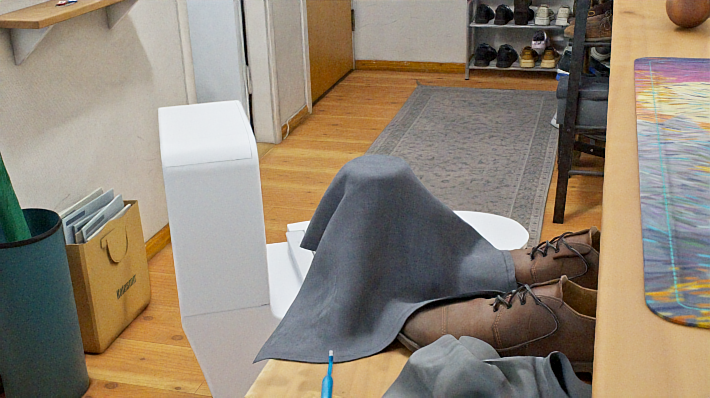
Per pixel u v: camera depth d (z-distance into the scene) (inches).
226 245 63.66
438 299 36.94
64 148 93.30
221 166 61.97
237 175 62.37
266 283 65.55
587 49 130.85
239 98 150.30
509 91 179.77
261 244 64.26
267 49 147.12
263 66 148.26
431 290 40.06
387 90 184.42
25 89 86.27
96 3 86.76
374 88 186.28
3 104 83.26
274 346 37.59
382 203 39.62
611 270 10.41
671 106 16.37
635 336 9.03
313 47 172.99
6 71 83.32
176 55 116.07
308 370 35.81
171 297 102.57
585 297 35.53
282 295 70.56
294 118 161.63
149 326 96.50
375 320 38.67
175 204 61.91
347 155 146.97
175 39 115.47
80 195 96.87
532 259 39.69
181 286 64.04
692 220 11.56
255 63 148.47
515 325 34.36
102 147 100.43
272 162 145.04
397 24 196.31
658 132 14.98
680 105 16.41
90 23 96.24
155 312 99.38
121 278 93.29
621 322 9.30
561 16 180.04
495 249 41.89
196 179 61.79
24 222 79.03
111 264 91.60
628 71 19.04
